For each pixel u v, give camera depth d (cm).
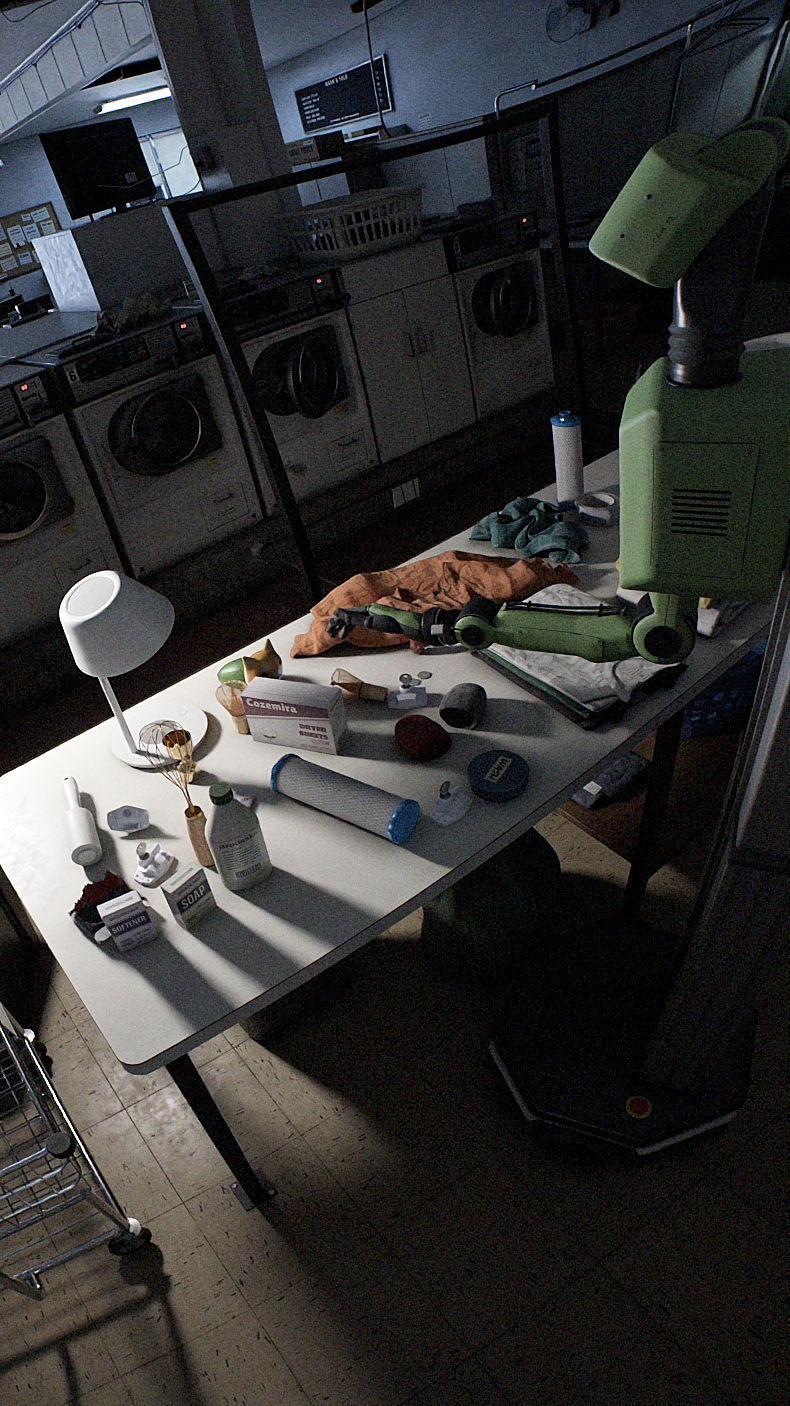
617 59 579.6
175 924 121.1
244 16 282.8
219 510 343.9
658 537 69.1
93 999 114.9
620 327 485.6
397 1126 159.2
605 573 150.7
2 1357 142.6
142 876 130.2
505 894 158.3
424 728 127.6
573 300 200.7
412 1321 124.9
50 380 301.4
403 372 343.4
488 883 159.4
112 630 133.0
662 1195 125.3
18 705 338.6
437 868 112.1
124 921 116.1
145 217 342.7
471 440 362.0
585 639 102.7
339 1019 186.4
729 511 62.7
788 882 80.0
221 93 317.0
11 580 324.0
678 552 68.7
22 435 296.6
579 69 387.9
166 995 111.4
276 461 191.6
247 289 302.7
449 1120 155.5
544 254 479.3
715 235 54.4
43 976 228.1
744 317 57.4
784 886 80.7
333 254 311.8
